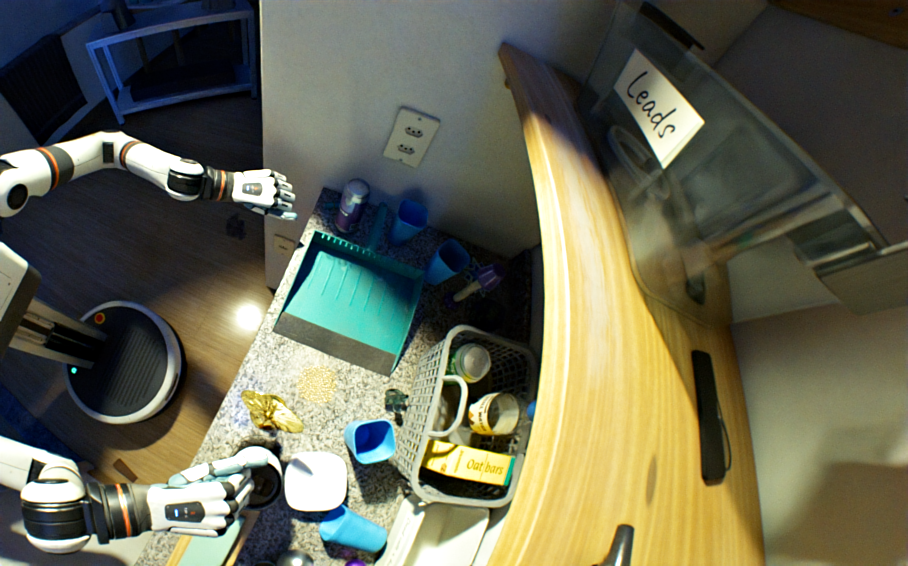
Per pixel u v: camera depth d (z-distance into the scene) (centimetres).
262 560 32.9
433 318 54.8
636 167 15.1
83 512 18.3
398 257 62.3
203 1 168.8
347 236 65.4
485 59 32.8
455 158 49.0
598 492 5.8
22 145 177.3
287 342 54.1
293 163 71.1
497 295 56.1
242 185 59.2
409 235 57.8
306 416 46.9
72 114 207.2
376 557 31.6
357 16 37.4
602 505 5.3
